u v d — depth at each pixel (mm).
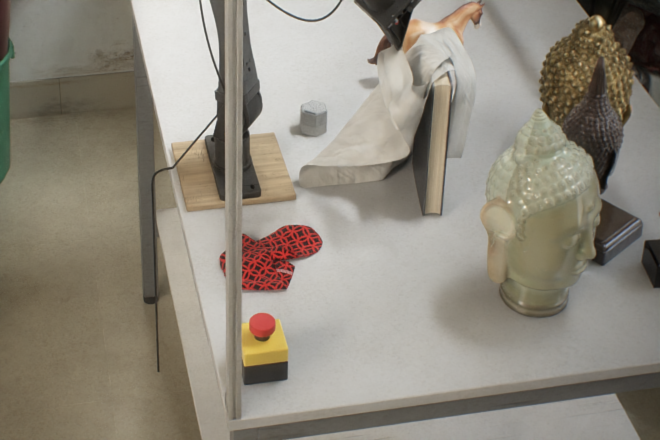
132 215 3893
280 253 2361
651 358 2176
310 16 3058
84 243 3790
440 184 2443
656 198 2519
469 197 2518
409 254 2384
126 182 4021
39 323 3524
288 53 2928
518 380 2135
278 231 2426
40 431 3221
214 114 2736
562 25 3032
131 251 3763
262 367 2111
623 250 2396
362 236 2424
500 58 2917
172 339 3479
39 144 4175
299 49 2942
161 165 4091
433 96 2353
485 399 2151
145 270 3534
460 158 2618
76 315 3550
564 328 2232
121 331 3502
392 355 2179
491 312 2263
